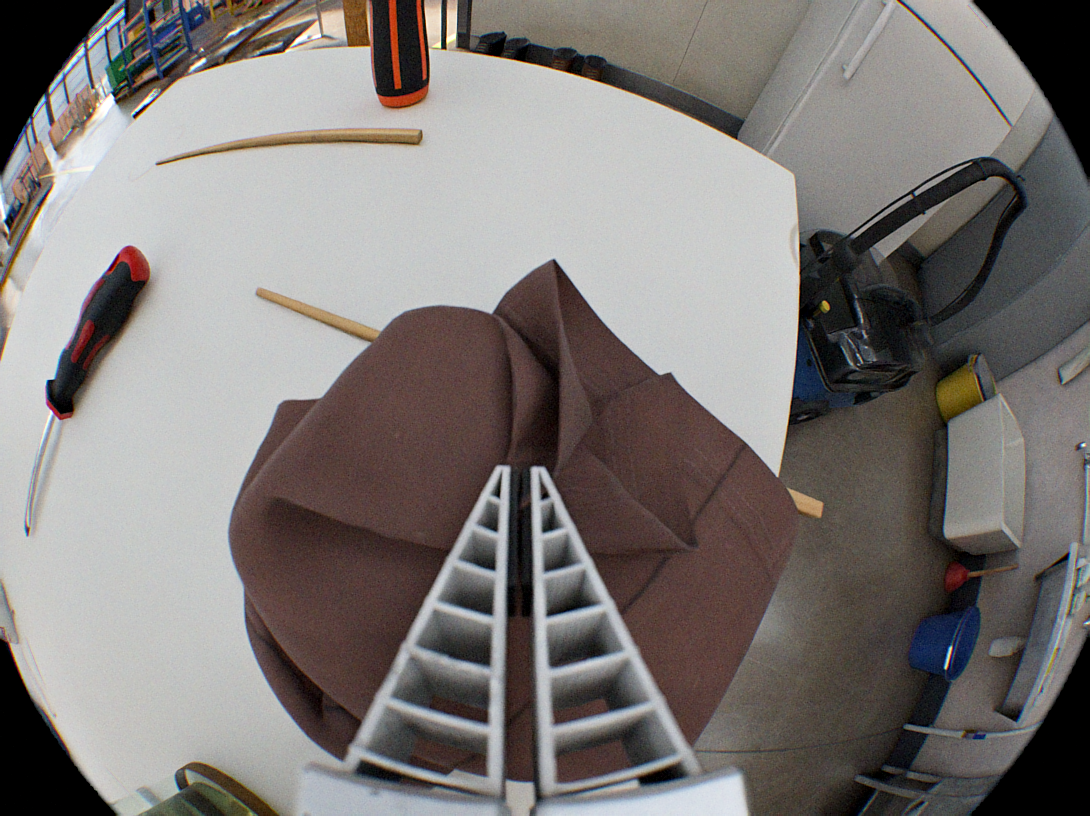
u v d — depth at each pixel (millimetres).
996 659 430
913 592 890
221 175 154
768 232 181
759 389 152
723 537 123
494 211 160
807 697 765
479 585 69
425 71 162
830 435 1002
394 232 152
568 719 97
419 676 55
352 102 179
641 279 159
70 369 91
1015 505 685
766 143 926
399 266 147
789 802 629
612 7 1014
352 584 92
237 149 162
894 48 335
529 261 154
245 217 147
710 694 112
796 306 169
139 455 109
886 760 654
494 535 75
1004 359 863
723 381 150
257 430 122
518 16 1162
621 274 158
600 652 65
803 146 806
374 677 83
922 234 1204
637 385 127
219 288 135
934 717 586
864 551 912
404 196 158
